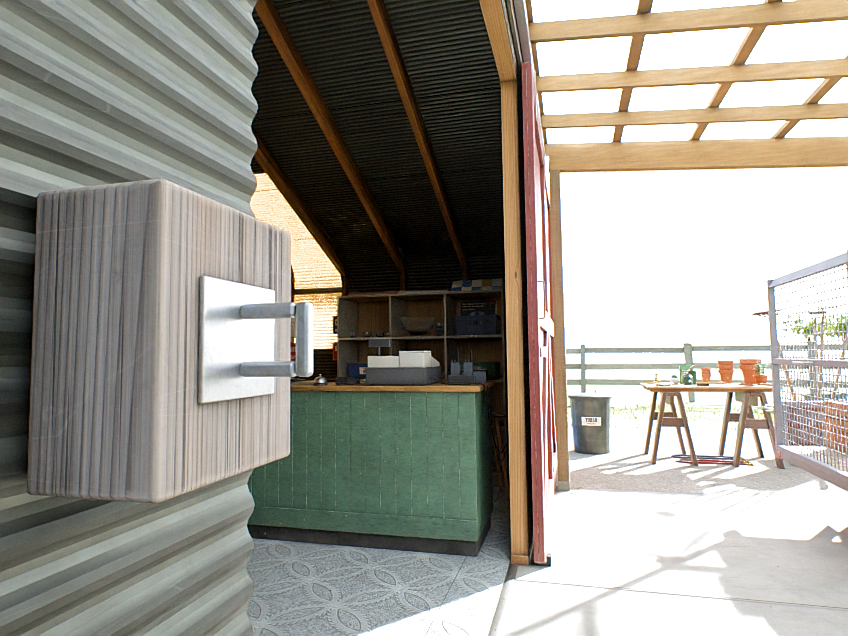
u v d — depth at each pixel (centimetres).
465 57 329.5
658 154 438.2
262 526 334.7
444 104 363.5
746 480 471.3
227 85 41.7
